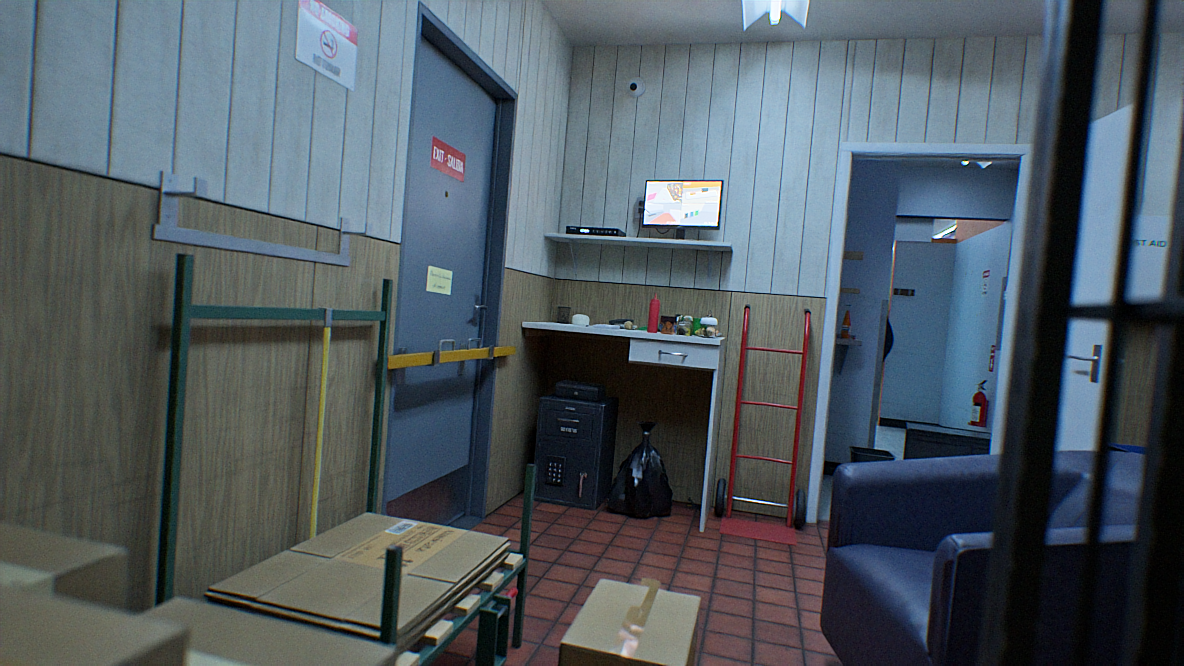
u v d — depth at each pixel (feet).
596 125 12.691
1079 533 4.510
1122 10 9.785
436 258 8.870
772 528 11.134
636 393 12.547
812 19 10.880
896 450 19.911
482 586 5.772
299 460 6.072
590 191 12.736
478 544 6.132
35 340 3.765
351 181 6.451
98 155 4.022
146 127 4.311
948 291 24.356
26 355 3.726
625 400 12.603
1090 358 8.419
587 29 11.987
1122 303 1.557
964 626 4.500
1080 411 8.676
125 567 2.867
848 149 11.497
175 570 4.842
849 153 11.495
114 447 4.291
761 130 11.907
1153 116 10.380
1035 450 1.927
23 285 3.679
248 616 2.690
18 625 1.579
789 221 11.800
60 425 3.943
